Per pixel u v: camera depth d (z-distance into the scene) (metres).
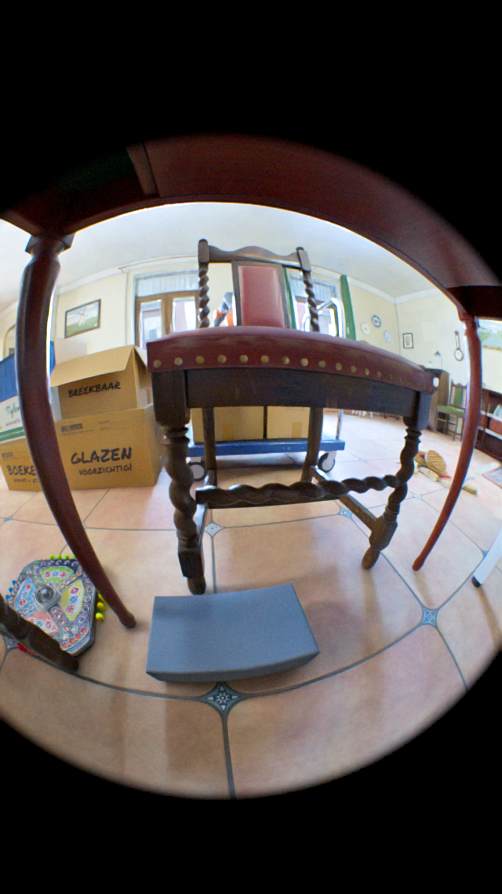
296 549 0.483
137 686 0.175
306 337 0.201
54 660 0.132
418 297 1.598
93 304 2.225
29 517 0.582
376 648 0.191
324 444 0.813
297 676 0.191
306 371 0.220
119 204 0.061
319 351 0.201
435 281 0.087
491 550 0.141
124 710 0.124
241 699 0.166
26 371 0.119
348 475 0.867
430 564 0.312
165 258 1.933
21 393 0.124
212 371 0.220
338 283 2.248
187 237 1.548
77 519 0.199
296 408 0.809
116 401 0.736
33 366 0.123
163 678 0.170
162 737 0.088
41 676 0.119
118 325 2.449
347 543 0.473
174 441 0.246
